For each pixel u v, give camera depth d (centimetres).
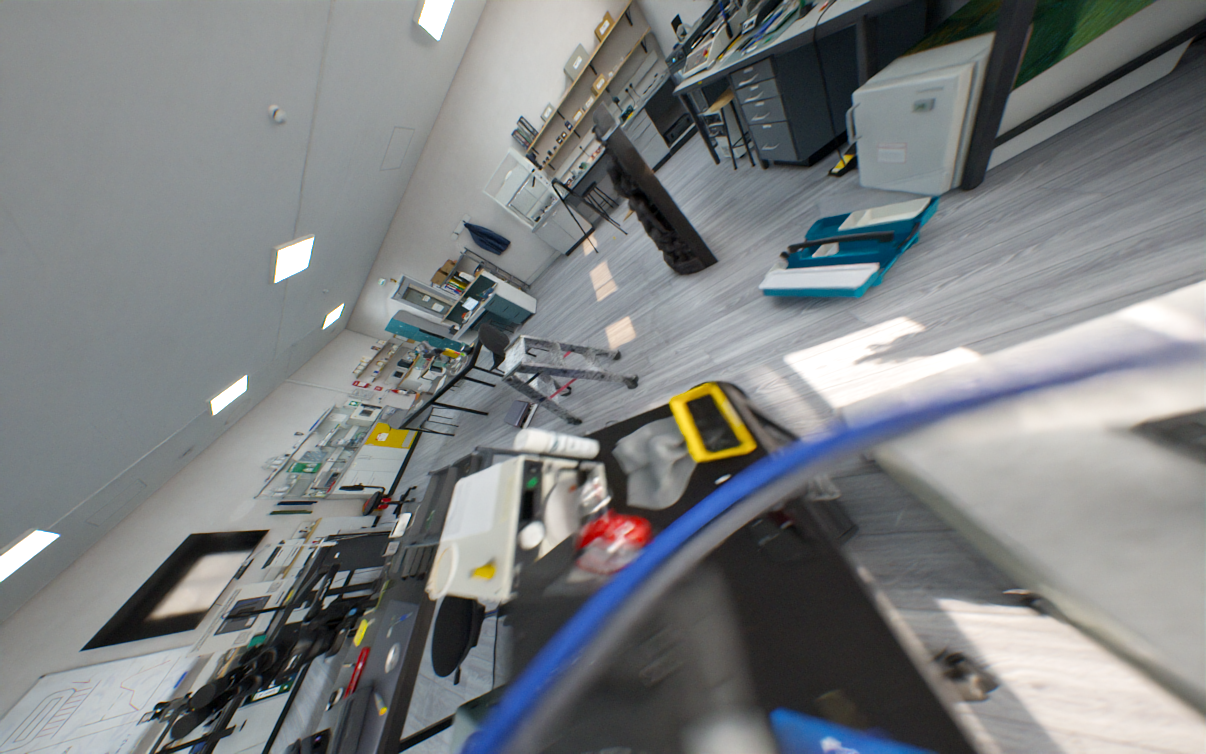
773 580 33.7
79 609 269.5
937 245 98.2
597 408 188.8
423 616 87.6
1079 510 23.8
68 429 177.2
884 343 94.0
